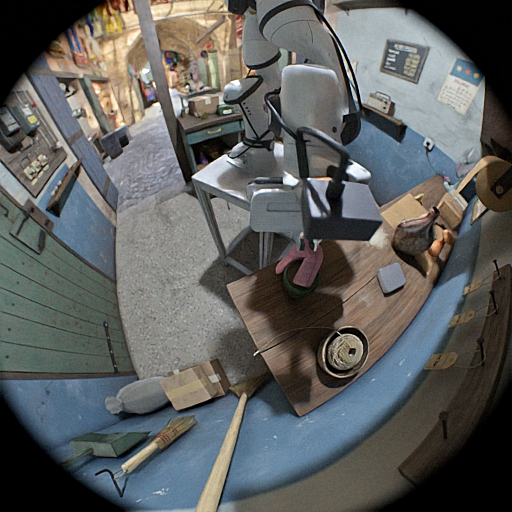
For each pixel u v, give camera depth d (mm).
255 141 557
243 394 517
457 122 431
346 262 443
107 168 2674
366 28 449
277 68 325
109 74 2581
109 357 763
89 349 625
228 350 1078
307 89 138
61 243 699
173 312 1217
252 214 283
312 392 284
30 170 376
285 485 75
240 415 320
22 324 255
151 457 168
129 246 1544
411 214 536
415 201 581
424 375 131
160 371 969
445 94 383
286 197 258
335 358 272
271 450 165
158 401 649
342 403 227
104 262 1236
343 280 418
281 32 129
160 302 1256
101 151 2893
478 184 141
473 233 312
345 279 419
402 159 1122
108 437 214
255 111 448
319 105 147
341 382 287
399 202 570
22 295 303
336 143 93
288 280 362
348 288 406
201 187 704
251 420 334
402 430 76
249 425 303
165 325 1162
